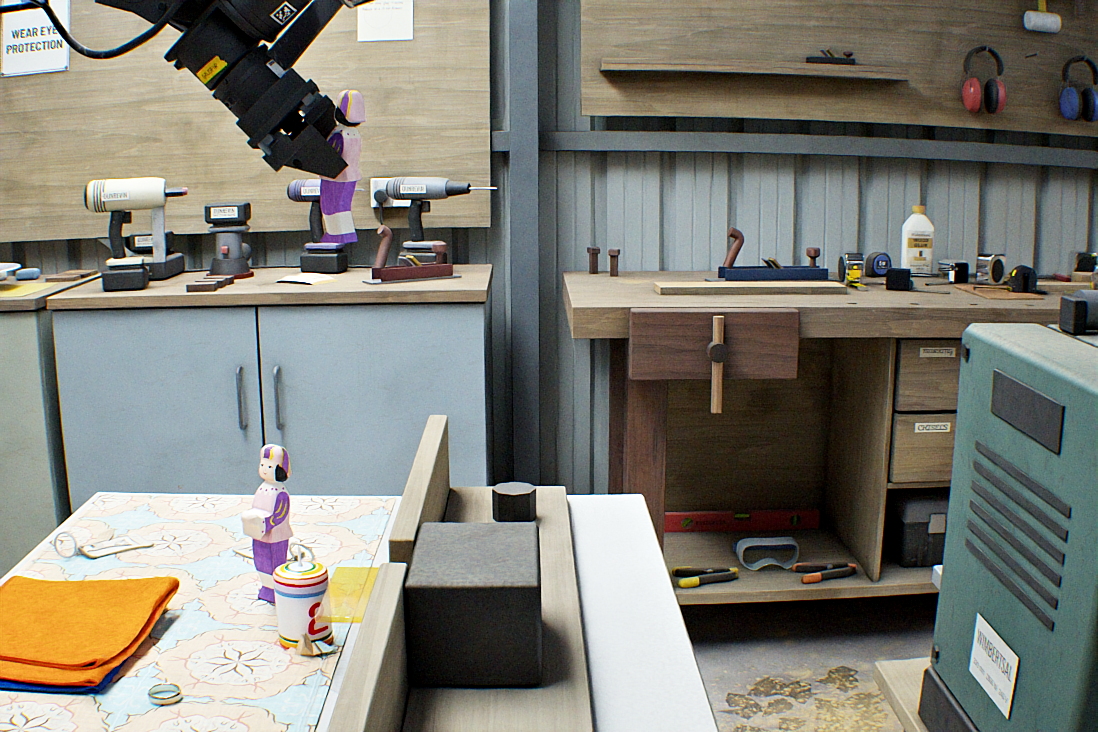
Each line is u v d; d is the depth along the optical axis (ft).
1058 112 9.850
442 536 2.554
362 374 8.629
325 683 2.434
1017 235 10.414
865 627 9.374
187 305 8.445
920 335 8.112
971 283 9.495
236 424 8.690
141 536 3.339
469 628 2.296
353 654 1.944
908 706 3.188
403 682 2.236
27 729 2.125
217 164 9.882
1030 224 10.394
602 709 2.341
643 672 2.512
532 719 2.197
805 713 7.917
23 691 2.289
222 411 8.667
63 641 2.463
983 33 9.696
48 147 9.802
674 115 9.826
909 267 9.844
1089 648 2.078
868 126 10.249
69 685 2.314
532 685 2.334
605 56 9.711
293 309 8.518
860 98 9.814
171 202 9.940
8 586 2.763
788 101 9.813
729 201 10.372
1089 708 2.089
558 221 10.324
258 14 2.765
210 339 8.551
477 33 9.702
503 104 10.106
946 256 10.448
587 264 10.408
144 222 9.971
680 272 10.041
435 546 2.490
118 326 8.515
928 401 8.418
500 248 10.364
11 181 9.854
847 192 10.311
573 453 10.769
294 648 2.584
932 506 8.929
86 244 10.268
